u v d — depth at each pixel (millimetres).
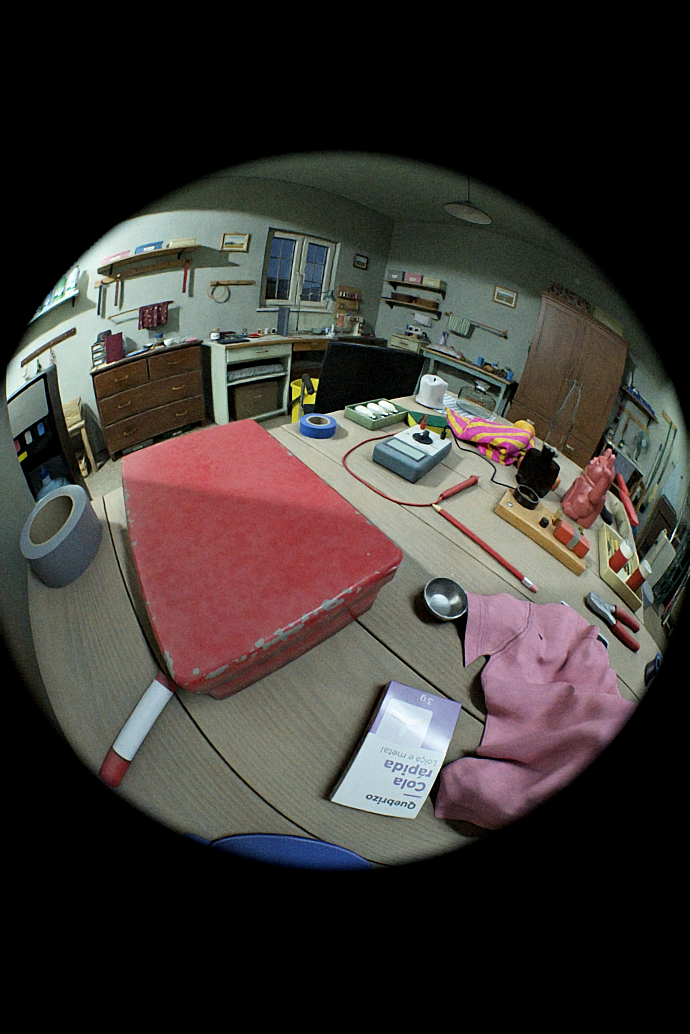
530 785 61
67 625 147
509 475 452
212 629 123
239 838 59
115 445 1660
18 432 487
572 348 1500
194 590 137
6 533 126
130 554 225
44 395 550
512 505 343
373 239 2323
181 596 133
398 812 88
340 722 153
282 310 2044
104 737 90
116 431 1610
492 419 701
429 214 1679
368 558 173
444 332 2762
